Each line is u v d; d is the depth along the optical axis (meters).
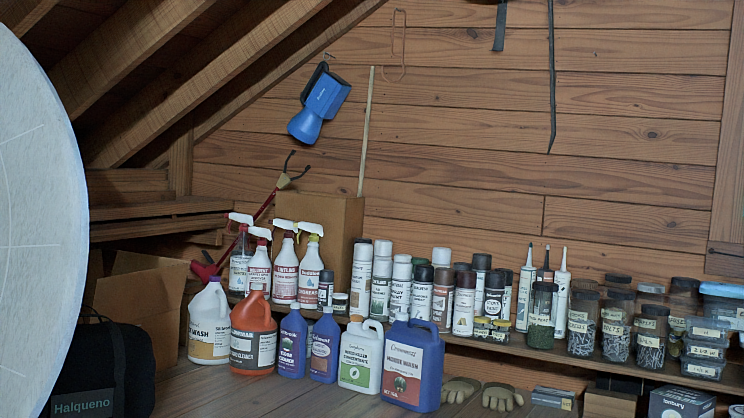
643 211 2.557
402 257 2.801
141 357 2.075
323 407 2.415
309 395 2.517
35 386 1.222
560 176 2.662
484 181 2.771
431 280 2.613
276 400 2.449
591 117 2.612
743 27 2.398
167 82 2.903
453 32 2.795
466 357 2.827
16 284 1.260
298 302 2.700
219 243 3.119
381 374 2.524
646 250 2.558
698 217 2.490
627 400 2.417
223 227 3.235
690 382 2.253
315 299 2.788
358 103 2.961
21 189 1.297
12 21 1.934
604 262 2.614
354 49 2.957
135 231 2.707
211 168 3.246
